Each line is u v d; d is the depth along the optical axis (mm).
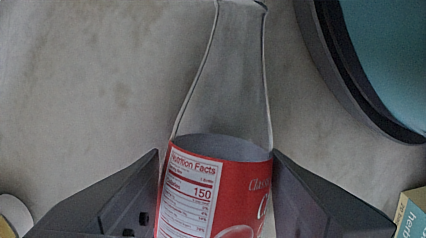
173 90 142
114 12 121
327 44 109
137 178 104
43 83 136
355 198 75
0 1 107
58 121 147
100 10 120
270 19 124
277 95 143
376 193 174
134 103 145
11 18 114
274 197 124
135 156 158
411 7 50
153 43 130
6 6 110
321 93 142
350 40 98
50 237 61
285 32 127
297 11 117
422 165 163
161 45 131
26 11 114
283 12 122
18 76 132
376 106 124
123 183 93
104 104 144
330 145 157
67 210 75
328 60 114
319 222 73
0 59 125
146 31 127
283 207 110
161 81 140
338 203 73
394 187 172
